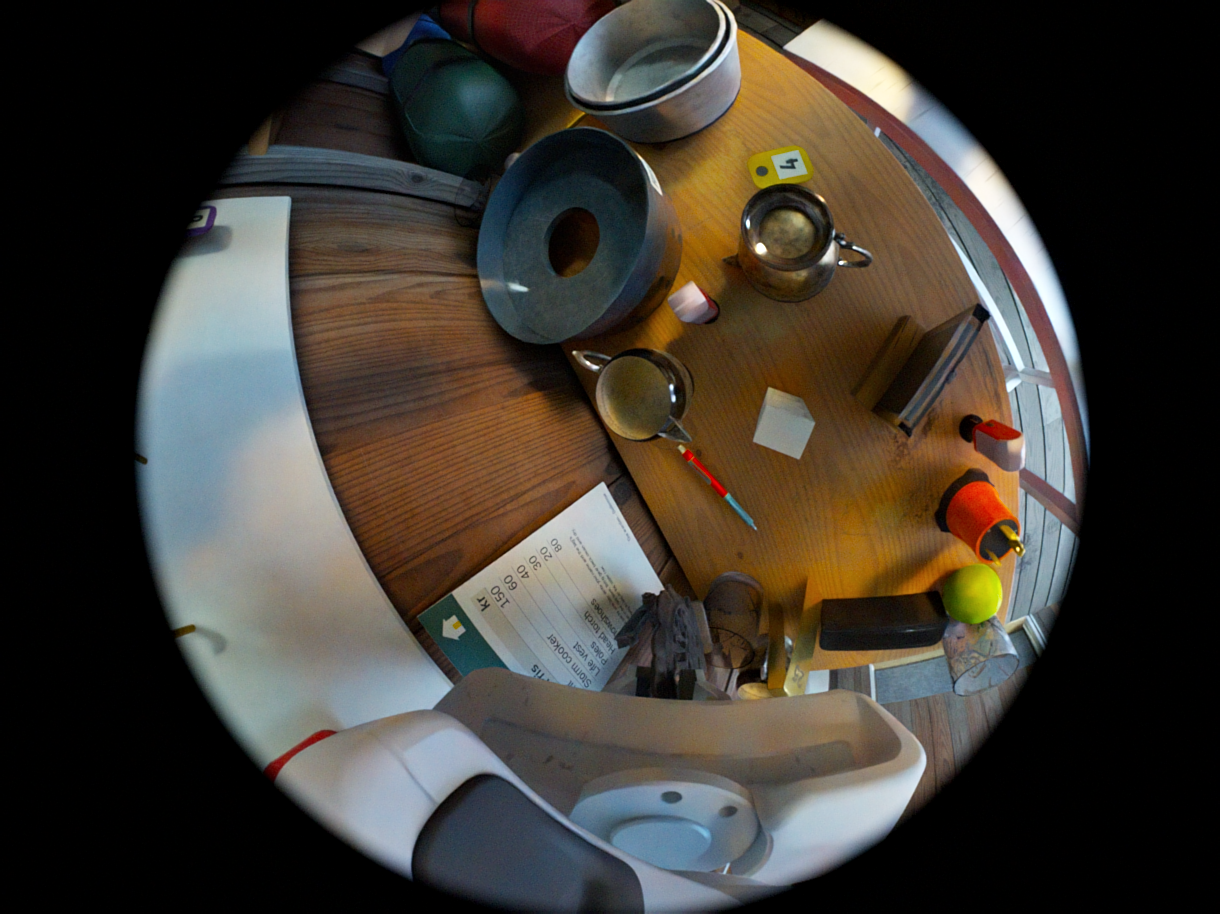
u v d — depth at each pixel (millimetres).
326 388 156
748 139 168
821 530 261
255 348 101
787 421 169
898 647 186
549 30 123
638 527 369
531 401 315
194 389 63
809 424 162
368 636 112
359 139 205
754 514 301
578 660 220
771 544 299
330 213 175
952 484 165
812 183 159
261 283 104
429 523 190
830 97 104
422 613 153
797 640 211
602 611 263
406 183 236
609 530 316
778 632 262
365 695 94
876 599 231
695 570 370
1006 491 126
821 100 111
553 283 274
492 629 183
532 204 251
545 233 259
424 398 225
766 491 285
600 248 235
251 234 91
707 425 300
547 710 89
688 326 276
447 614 165
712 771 57
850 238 163
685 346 285
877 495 217
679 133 181
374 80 200
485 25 105
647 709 94
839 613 243
